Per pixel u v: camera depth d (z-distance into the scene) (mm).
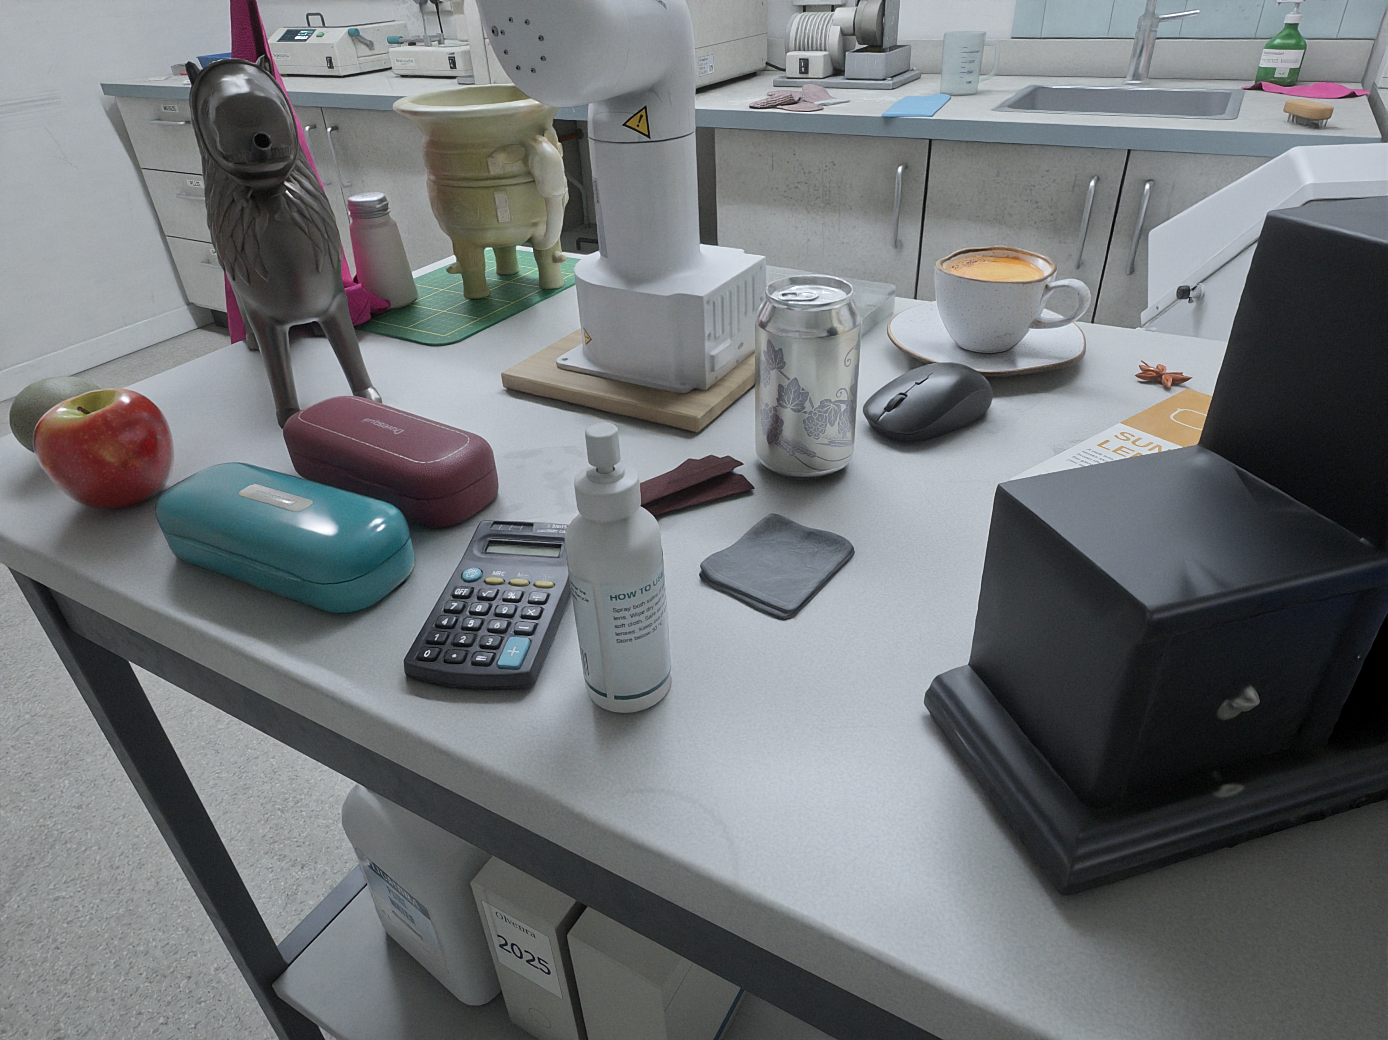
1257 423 341
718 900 344
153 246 3308
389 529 487
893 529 533
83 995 1232
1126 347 748
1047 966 305
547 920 785
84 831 1469
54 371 3103
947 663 433
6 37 2772
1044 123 1633
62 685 1774
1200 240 1295
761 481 588
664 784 378
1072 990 298
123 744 781
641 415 665
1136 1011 291
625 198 643
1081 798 333
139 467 571
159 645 628
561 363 721
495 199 835
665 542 532
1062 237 1741
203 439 676
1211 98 1857
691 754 392
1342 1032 283
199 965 1262
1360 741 353
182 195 3048
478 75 2288
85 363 3185
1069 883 317
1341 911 317
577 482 364
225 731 1648
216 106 539
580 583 377
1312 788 339
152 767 810
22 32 2804
